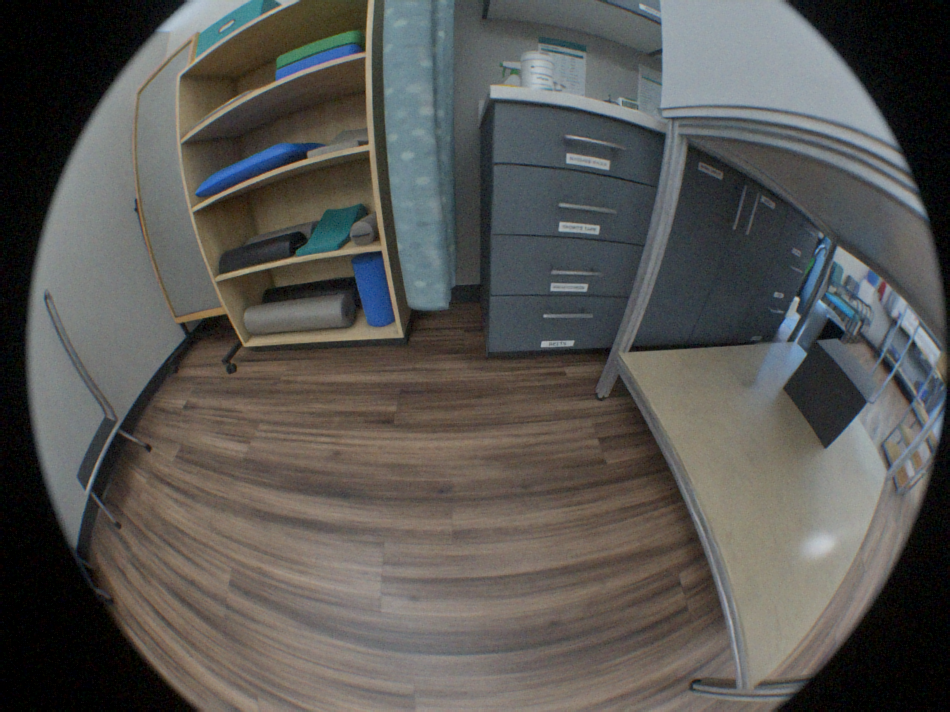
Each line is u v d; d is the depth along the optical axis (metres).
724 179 0.531
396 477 0.668
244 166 0.538
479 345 1.134
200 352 1.058
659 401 0.592
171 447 0.565
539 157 0.540
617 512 0.582
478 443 0.767
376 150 0.615
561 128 0.490
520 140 0.512
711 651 0.204
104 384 0.357
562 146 0.521
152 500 0.361
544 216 0.643
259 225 0.982
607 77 0.703
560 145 0.520
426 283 0.617
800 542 0.211
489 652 0.328
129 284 0.519
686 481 0.433
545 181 0.581
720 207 0.596
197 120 0.360
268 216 0.966
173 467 0.506
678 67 0.239
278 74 0.356
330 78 0.479
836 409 0.340
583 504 0.610
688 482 0.426
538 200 0.614
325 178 0.920
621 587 0.423
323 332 1.054
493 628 0.375
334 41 0.339
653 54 0.554
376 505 0.597
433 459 0.720
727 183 0.537
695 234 0.668
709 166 0.512
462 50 0.635
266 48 0.332
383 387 0.933
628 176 0.566
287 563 0.423
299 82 0.424
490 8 0.443
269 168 0.589
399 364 1.032
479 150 0.951
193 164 0.457
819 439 0.394
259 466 0.624
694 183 0.557
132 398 0.556
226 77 0.356
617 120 0.473
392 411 0.850
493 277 0.752
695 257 0.723
